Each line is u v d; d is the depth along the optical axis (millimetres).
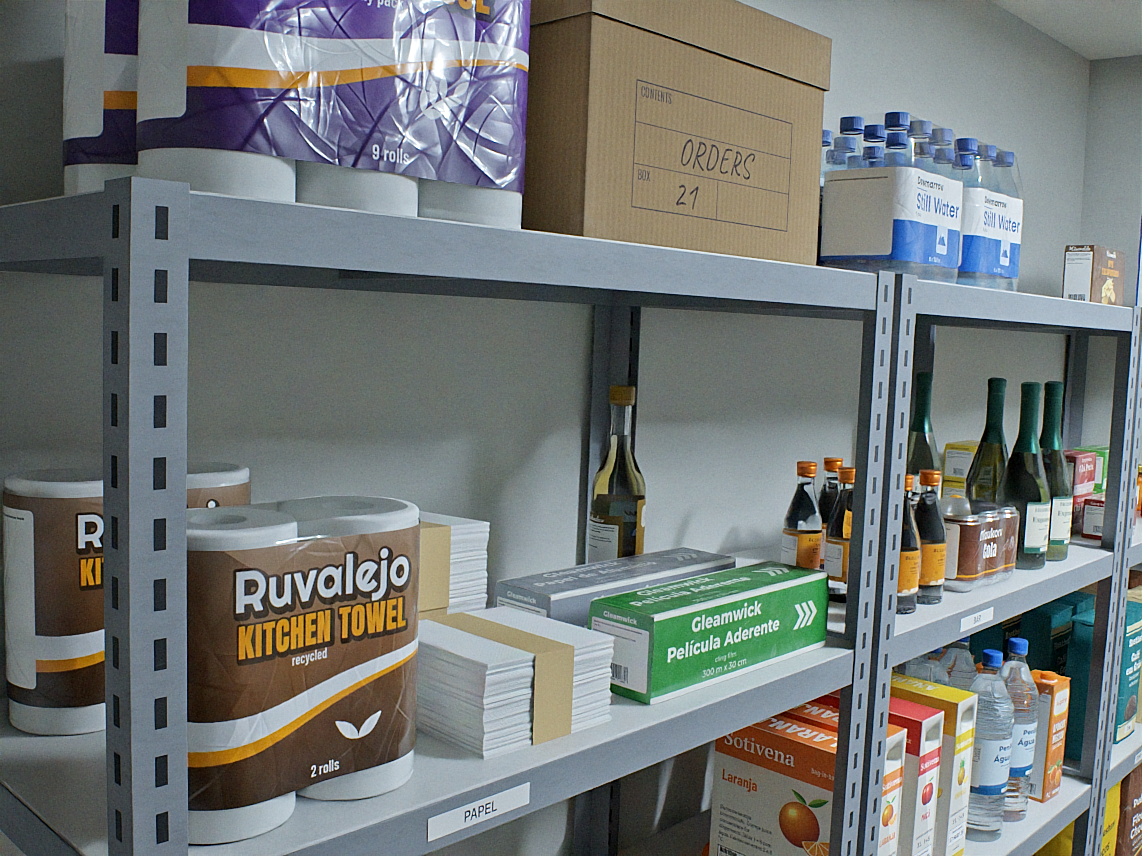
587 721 1040
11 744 934
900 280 1332
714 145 1107
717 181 1115
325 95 778
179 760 701
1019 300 1595
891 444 1348
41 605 942
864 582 1327
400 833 842
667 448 1771
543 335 1550
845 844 1355
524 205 1038
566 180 999
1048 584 1782
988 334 2612
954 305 1442
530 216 1033
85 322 1089
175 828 702
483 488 1494
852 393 2175
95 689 964
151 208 657
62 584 943
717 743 1611
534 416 1551
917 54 2252
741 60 1120
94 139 813
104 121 811
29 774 875
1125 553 2057
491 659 960
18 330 1043
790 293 1161
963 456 2321
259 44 735
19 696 957
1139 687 2398
